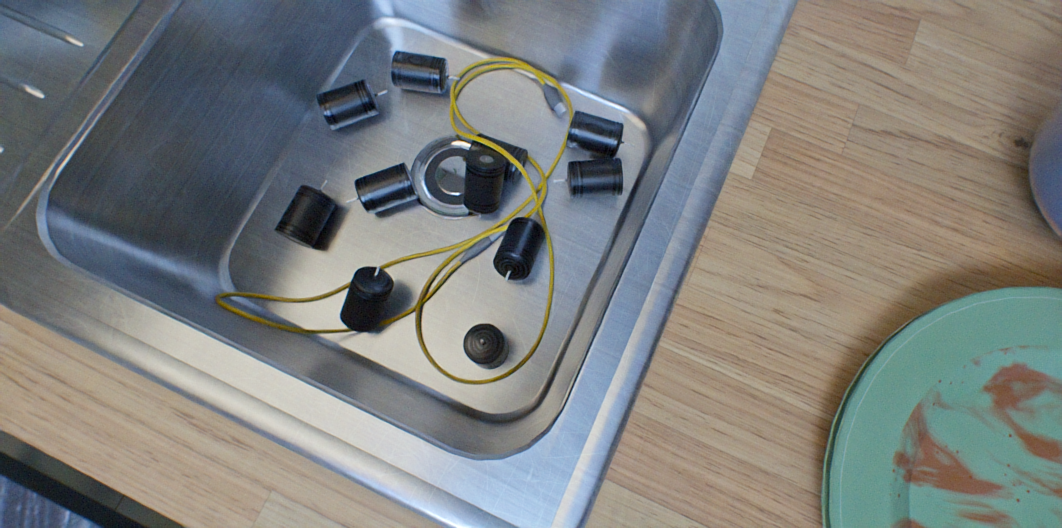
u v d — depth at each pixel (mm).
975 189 365
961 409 318
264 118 514
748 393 332
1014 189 365
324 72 565
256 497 316
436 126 562
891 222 359
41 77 387
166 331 337
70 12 400
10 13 397
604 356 335
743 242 355
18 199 358
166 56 403
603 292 393
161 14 393
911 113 378
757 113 378
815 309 345
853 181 366
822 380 334
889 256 353
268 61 492
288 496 317
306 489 318
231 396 326
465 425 423
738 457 323
